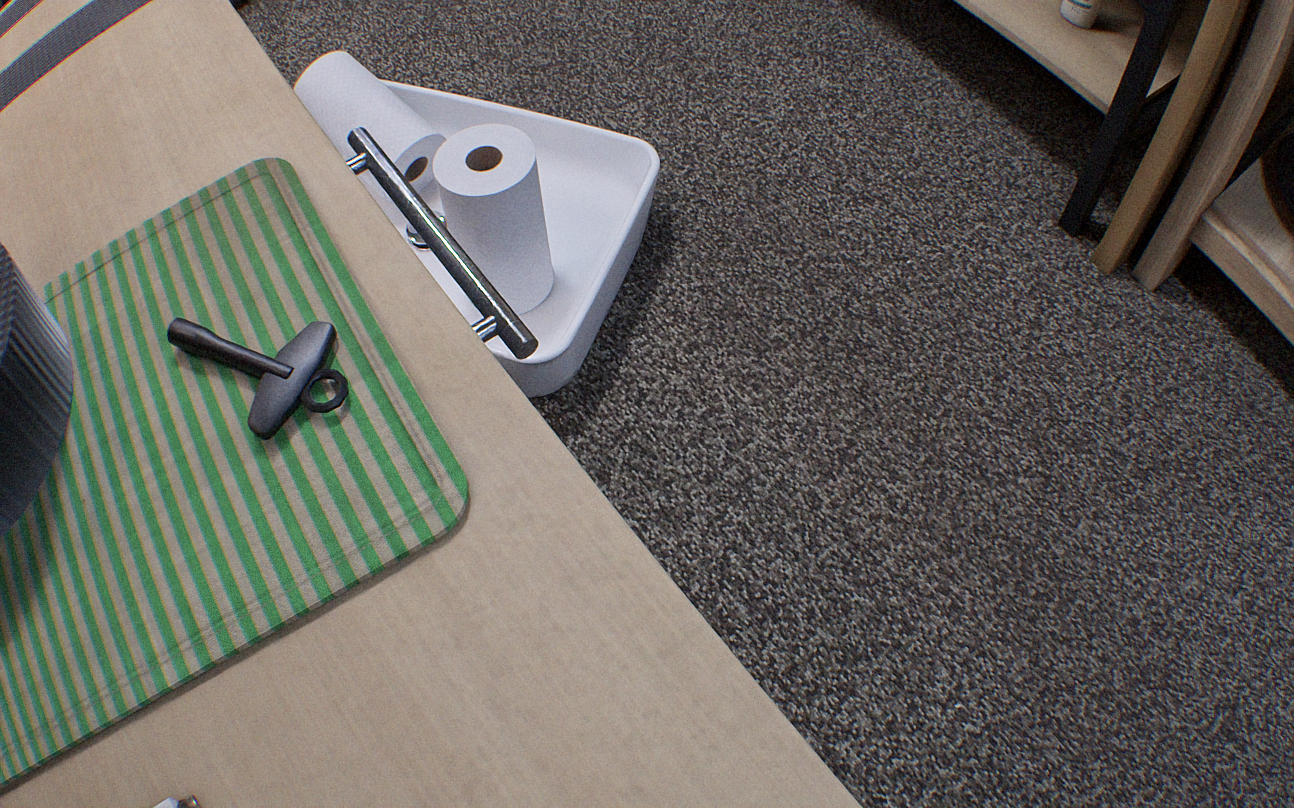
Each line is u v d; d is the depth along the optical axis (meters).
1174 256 1.299
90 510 0.271
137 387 0.294
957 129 1.539
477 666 0.254
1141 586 1.138
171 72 0.382
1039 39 1.314
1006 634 1.113
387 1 1.726
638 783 0.238
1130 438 1.246
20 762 0.225
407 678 0.251
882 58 1.627
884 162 1.495
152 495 0.274
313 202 0.337
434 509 0.273
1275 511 1.184
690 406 1.272
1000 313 1.349
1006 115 1.561
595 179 1.393
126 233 0.328
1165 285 1.381
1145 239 1.398
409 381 0.294
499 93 1.577
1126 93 1.166
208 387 0.293
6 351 0.245
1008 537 1.177
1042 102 1.583
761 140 1.516
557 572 0.267
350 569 0.263
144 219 0.336
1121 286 1.378
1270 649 1.081
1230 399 1.278
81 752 0.234
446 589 0.264
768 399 1.278
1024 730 1.052
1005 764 1.032
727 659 0.255
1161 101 1.284
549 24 1.671
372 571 0.264
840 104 1.562
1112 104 1.200
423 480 0.277
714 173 1.479
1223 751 1.016
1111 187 1.483
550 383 1.233
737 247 1.405
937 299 1.360
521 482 0.281
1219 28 0.949
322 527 0.270
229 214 0.331
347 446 0.283
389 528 0.270
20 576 0.258
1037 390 1.285
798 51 1.632
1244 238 1.192
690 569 1.160
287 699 0.247
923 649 1.106
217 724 0.242
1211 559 1.152
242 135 0.357
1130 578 1.144
